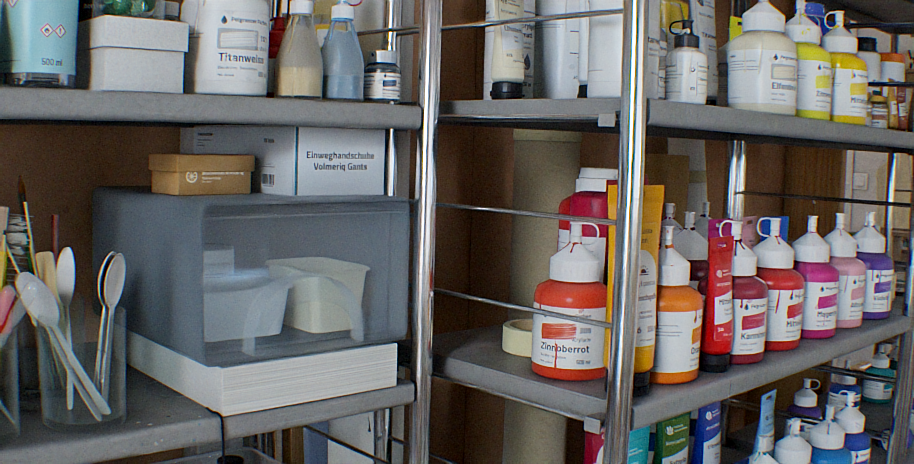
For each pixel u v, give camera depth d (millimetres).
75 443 757
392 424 1206
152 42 789
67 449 751
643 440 1179
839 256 1306
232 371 862
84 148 1180
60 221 1165
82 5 885
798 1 1190
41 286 765
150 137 1245
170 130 1265
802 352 1138
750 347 1064
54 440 751
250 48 851
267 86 961
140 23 779
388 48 1107
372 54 986
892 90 1739
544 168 1557
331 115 915
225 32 836
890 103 1736
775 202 2447
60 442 749
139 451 799
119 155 1216
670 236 997
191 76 843
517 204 1592
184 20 847
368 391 979
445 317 1651
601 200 1160
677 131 1537
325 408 938
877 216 4561
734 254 1074
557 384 968
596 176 1169
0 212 838
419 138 1003
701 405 967
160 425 818
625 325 858
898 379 1422
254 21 851
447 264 1644
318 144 967
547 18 925
